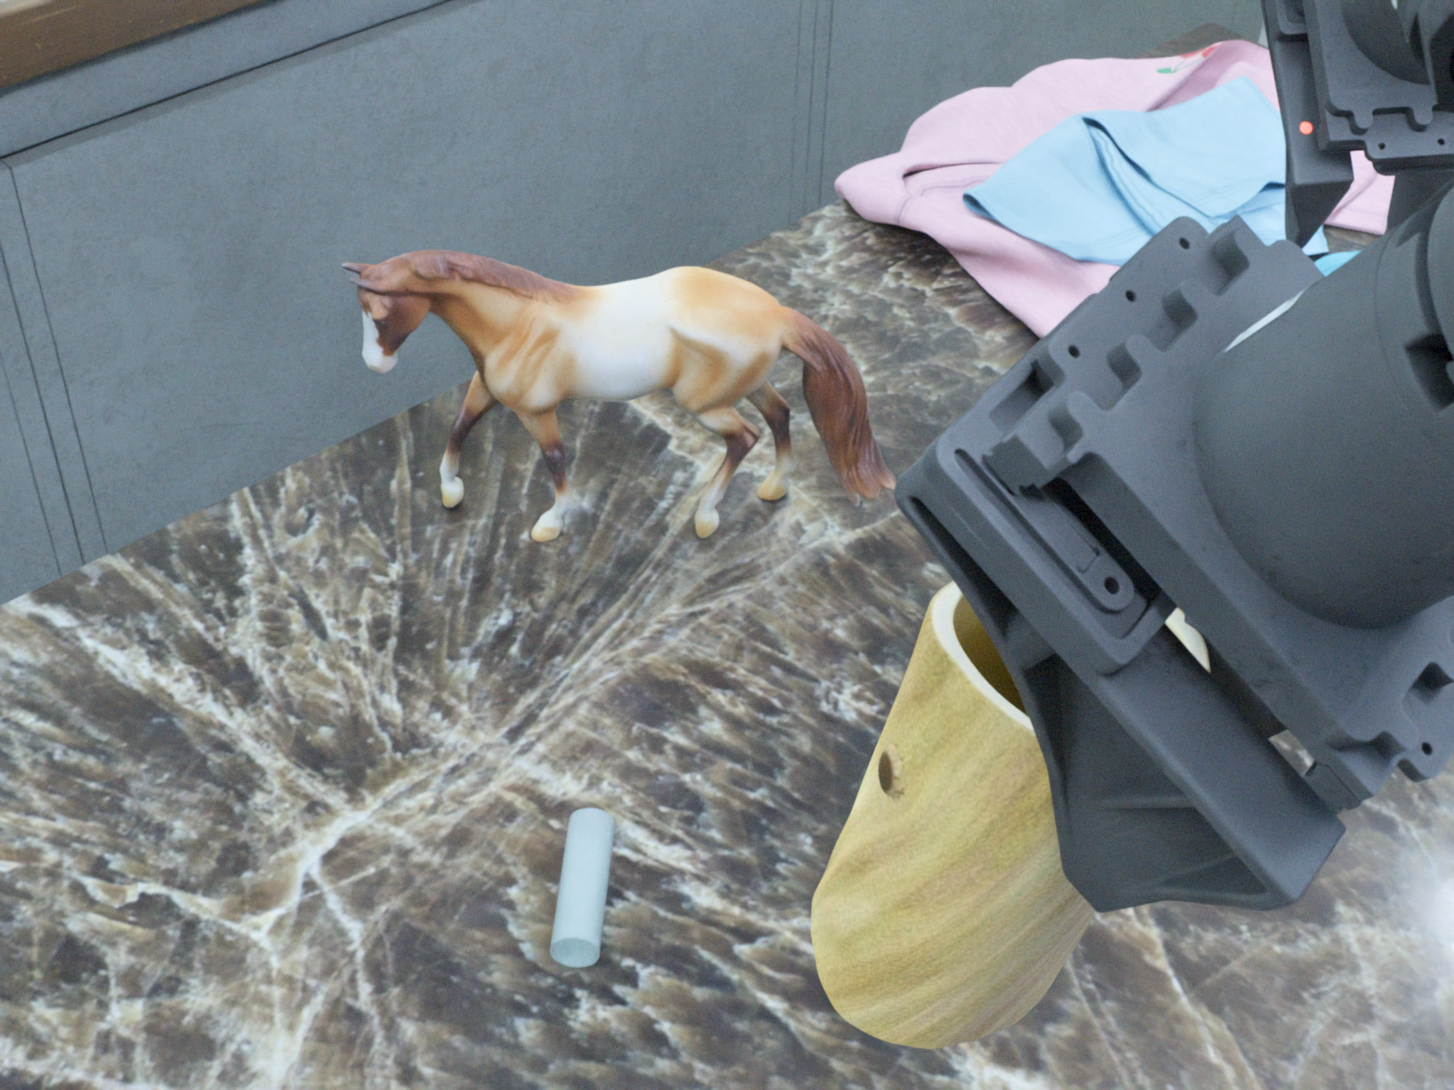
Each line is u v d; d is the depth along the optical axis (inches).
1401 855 30.07
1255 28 71.91
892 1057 27.19
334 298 48.85
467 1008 27.61
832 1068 27.04
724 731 31.62
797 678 32.54
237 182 45.05
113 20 40.73
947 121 45.81
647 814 30.30
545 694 32.13
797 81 56.28
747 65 54.51
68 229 42.71
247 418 49.00
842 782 30.88
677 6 51.51
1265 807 13.60
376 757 31.03
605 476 36.25
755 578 34.31
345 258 48.41
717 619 33.53
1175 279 14.15
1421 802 30.88
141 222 43.88
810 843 29.96
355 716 31.67
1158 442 13.16
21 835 29.70
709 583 34.19
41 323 43.51
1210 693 13.77
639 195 54.34
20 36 39.53
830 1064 27.08
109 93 42.19
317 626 33.16
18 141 41.34
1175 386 13.43
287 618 33.29
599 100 51.40
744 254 41.77
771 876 29.47
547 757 31.12
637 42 51.22
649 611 33.63
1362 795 13.16
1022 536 13.33
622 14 50.35
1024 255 40.26
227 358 47.57
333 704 31.85
